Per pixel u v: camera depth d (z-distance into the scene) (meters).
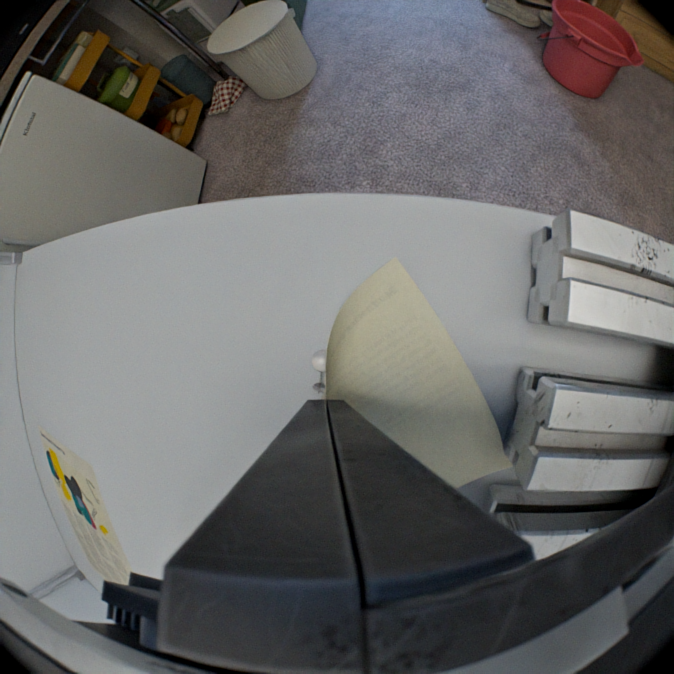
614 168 0.583
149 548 0.213
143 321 0.179
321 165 0.883
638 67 0.400
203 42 0.772
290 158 0.912
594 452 0.076
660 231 0.545
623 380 0.094
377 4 0.739
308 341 0.144
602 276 0.075
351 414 0.092
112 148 0.573
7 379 0.292
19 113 0.256
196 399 0.168
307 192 0.904
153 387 0.180
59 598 0.258
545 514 0.091
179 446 0.177
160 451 0.185
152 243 0.172
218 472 0.169
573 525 0.079
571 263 0.079
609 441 0.076
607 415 0.071
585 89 0.523
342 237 0.135
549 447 0.084
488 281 0.118
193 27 0.657
